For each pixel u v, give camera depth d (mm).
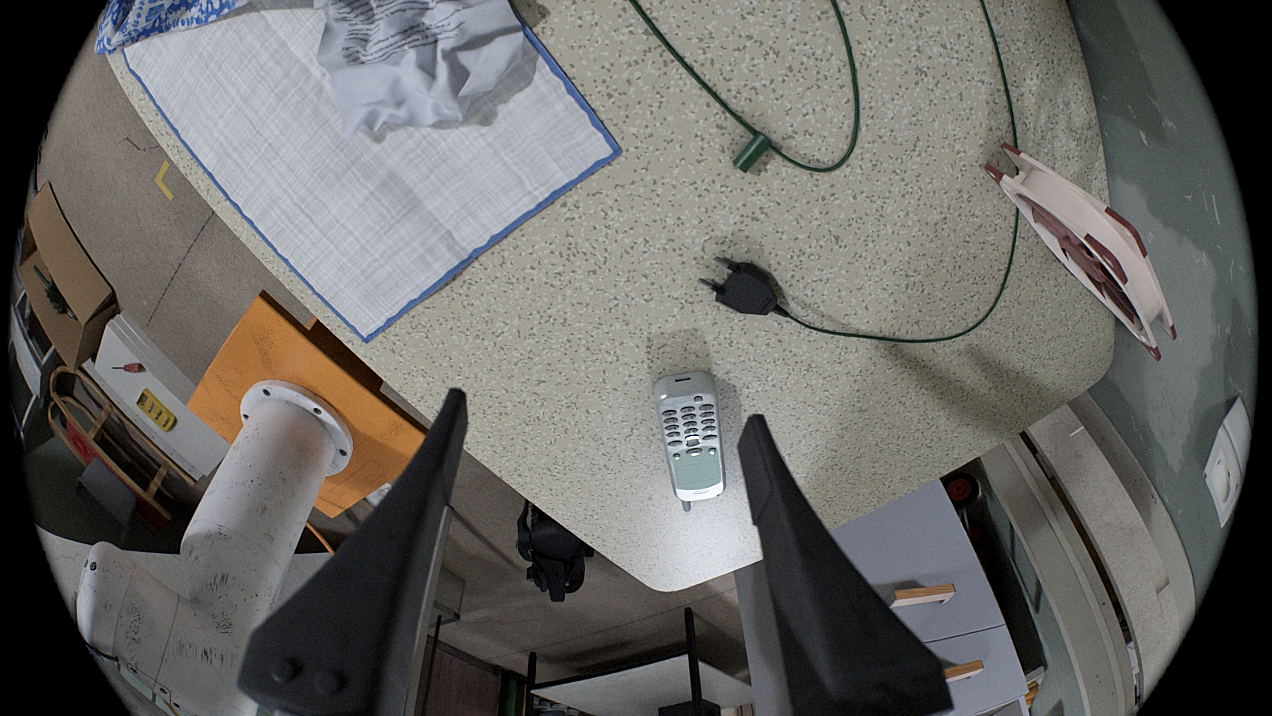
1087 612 960
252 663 67
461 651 2418
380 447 485
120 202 976
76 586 618
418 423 478
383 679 74
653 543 551
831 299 380
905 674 84
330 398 448
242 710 244
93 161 882
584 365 407
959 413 459
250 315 392
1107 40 225
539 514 1468
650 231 345
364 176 309
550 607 2104
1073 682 950
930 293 379
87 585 180
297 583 1336
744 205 336
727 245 353
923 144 310
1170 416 341
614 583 1986
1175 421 332
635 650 2411
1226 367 215
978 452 496
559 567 1473
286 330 402
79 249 1003
